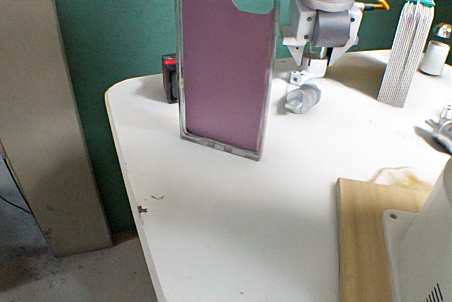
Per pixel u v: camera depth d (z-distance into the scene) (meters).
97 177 0.975
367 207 0.250
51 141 0.792
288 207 0.262
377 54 0.557
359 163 0.308
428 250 0.162
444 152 0.326
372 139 0.341
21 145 0.770
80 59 0.750
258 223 0.249
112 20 0.720
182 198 0.269
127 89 0.420
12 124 0.730
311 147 0.326
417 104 0.410
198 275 0.213
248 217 0.254
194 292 0.203
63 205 0.924
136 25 0.745
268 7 0.814
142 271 1.025
